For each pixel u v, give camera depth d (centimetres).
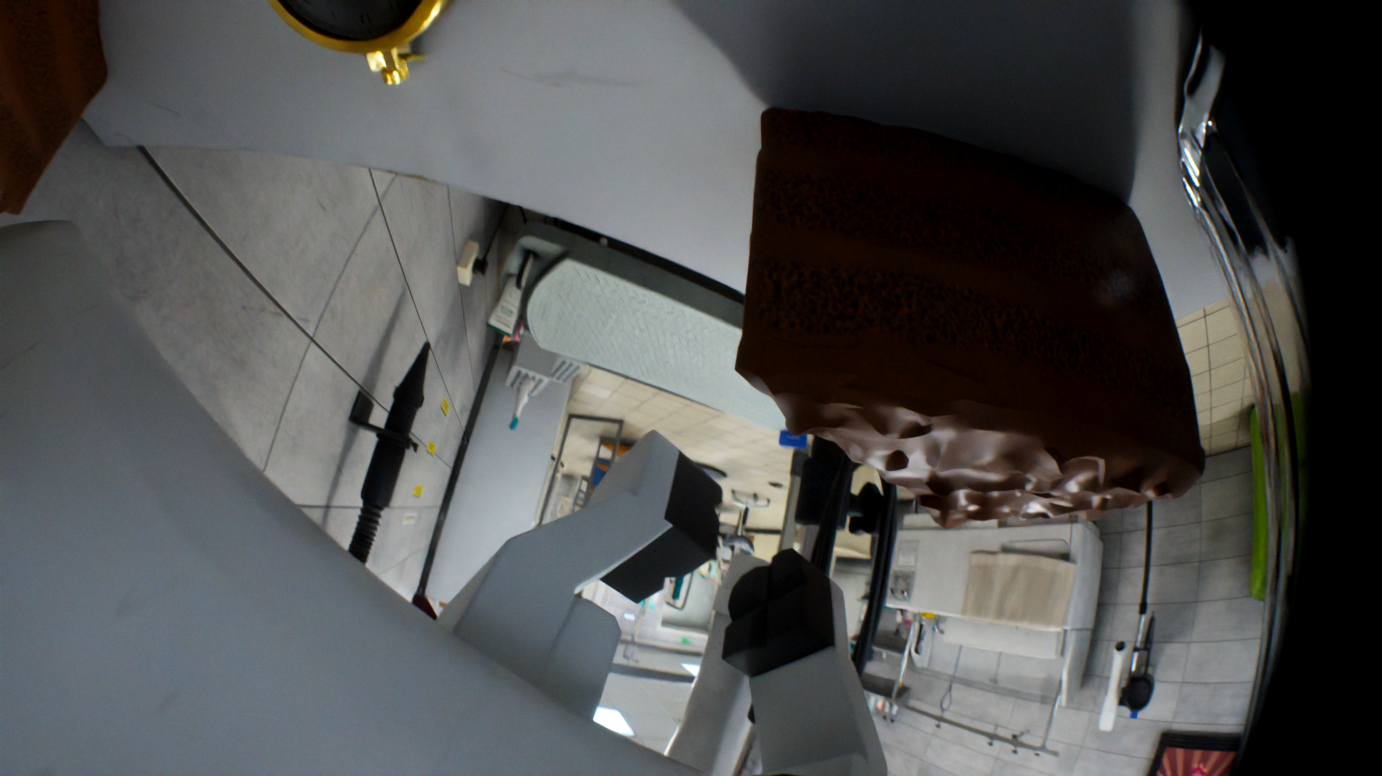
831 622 5.8
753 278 6.0
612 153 10.0
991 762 121.7
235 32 6.5
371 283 56.8
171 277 20.6
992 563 144.1
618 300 104.8
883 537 27.2
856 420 5.1
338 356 53.9
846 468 25.8
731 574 40.2
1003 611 126.3
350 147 11.5
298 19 5.5
